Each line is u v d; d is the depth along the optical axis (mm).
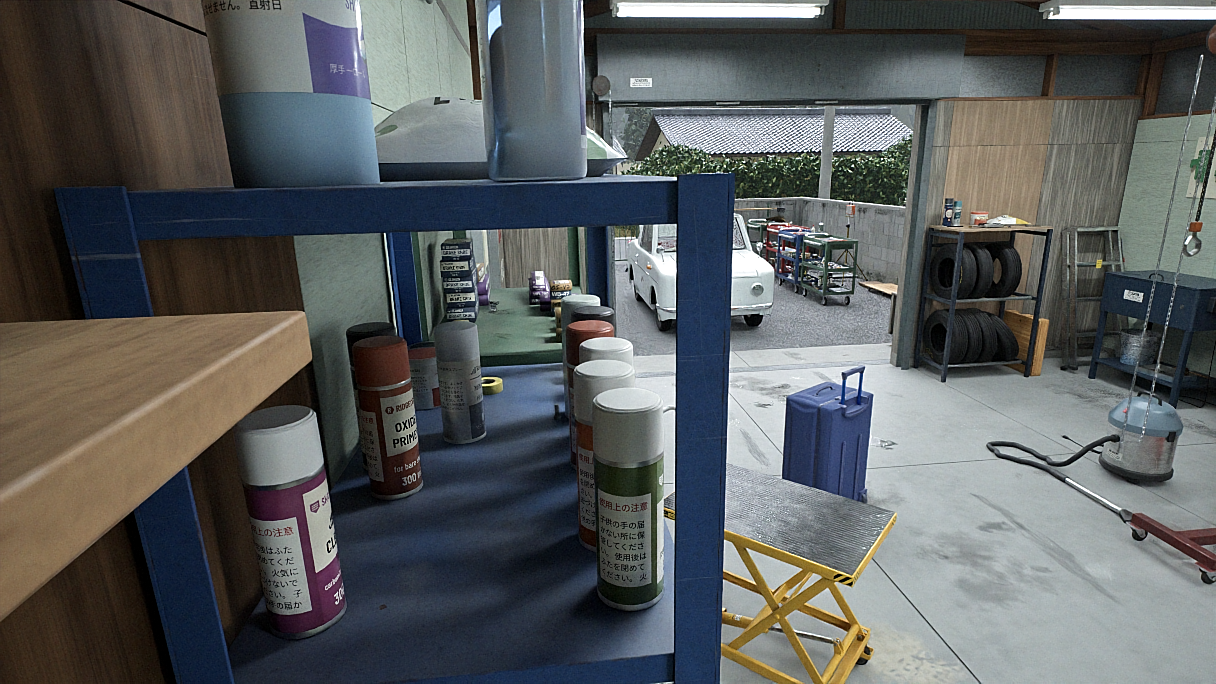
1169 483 3668
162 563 462
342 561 680
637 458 553
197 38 594
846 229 10866
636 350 6588
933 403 4963
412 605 609
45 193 401
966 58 5294
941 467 3918
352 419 1001
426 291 1689
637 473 557
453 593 625
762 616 2346
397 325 1272
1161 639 2481
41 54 404
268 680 522
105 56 464
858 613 2660
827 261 8268
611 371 648
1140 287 4932
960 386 5327
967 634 2528
